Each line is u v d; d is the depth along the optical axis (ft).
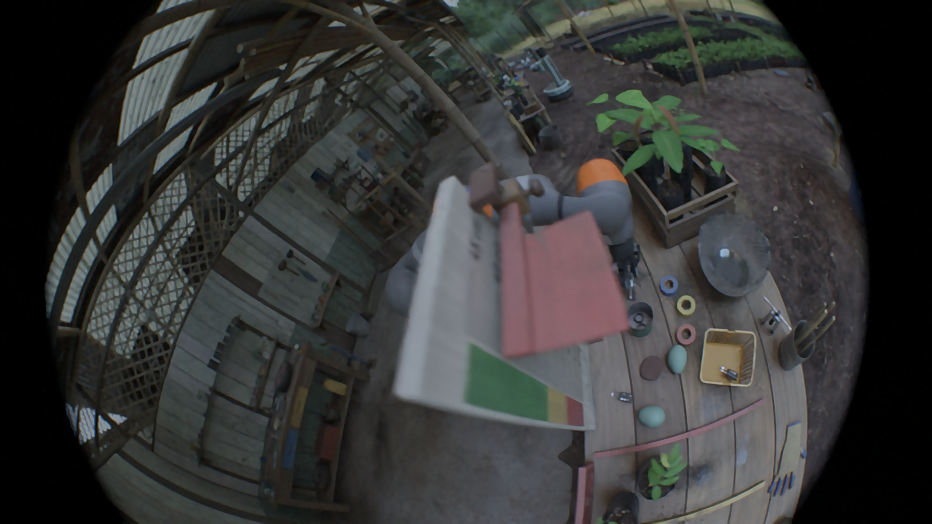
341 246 11.907
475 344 0.742
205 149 6.926
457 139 17.909
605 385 2.007
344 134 14.079
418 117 22.446
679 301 1.801
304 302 9.390
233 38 2.176
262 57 2.844
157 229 5.171
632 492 1.238
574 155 8.141
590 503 1.329
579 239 0.821
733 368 1.151
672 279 1.945
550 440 4.107
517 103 9.001
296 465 6.570
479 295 0.848
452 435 5.518
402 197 15.372
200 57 1.709
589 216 0.839
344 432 8.093
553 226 0.933
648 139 2.247
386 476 5.834
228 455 4.545
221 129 7.218
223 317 6.372
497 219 2.045
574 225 0.866
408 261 2.898
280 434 5.481
